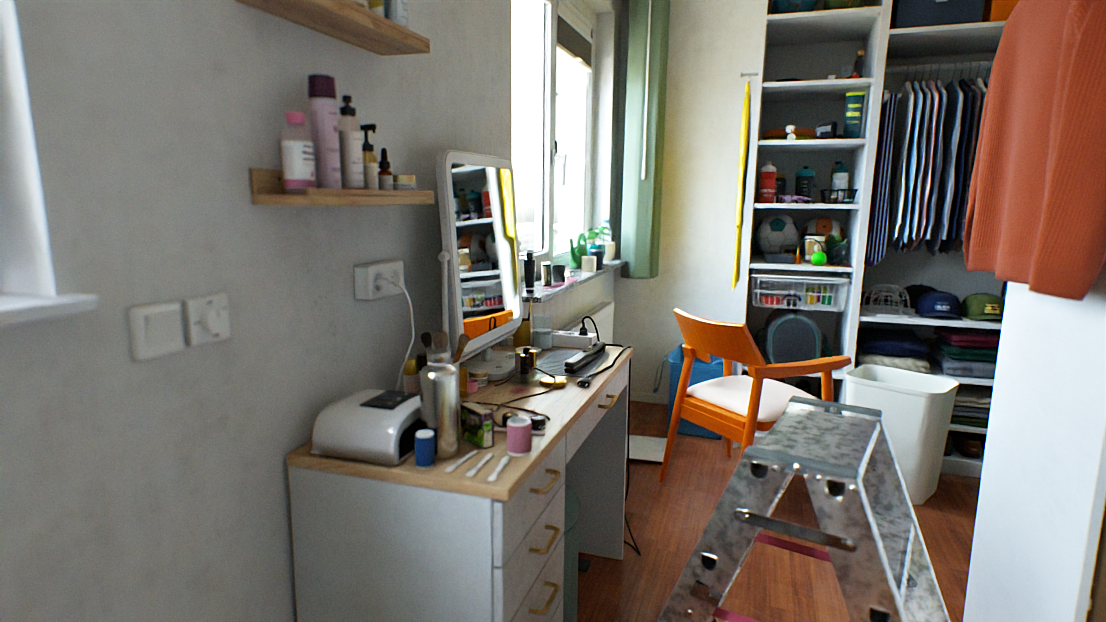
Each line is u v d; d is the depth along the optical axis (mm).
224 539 1130
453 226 1599
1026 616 1478
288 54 1198
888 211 2926
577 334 2147
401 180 1433
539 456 1255
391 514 1189
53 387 842
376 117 1472
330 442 1219
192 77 1007
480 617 1166
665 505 2666
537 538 1318
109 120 888
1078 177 1161
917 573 1492
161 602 1020
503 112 2160
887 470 1492
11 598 816
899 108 3080
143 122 935
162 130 964
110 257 901
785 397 2620
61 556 868
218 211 1069
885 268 3446
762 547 2360
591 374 1786
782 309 3403
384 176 1380
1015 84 1478
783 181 3378
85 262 869
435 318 1802
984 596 1734
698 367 3376
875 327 3510
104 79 879
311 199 1095
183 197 1004
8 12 777
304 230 1268
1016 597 1536
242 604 1182
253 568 1202
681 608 1383
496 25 2062
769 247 3357
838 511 1180
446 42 1760
